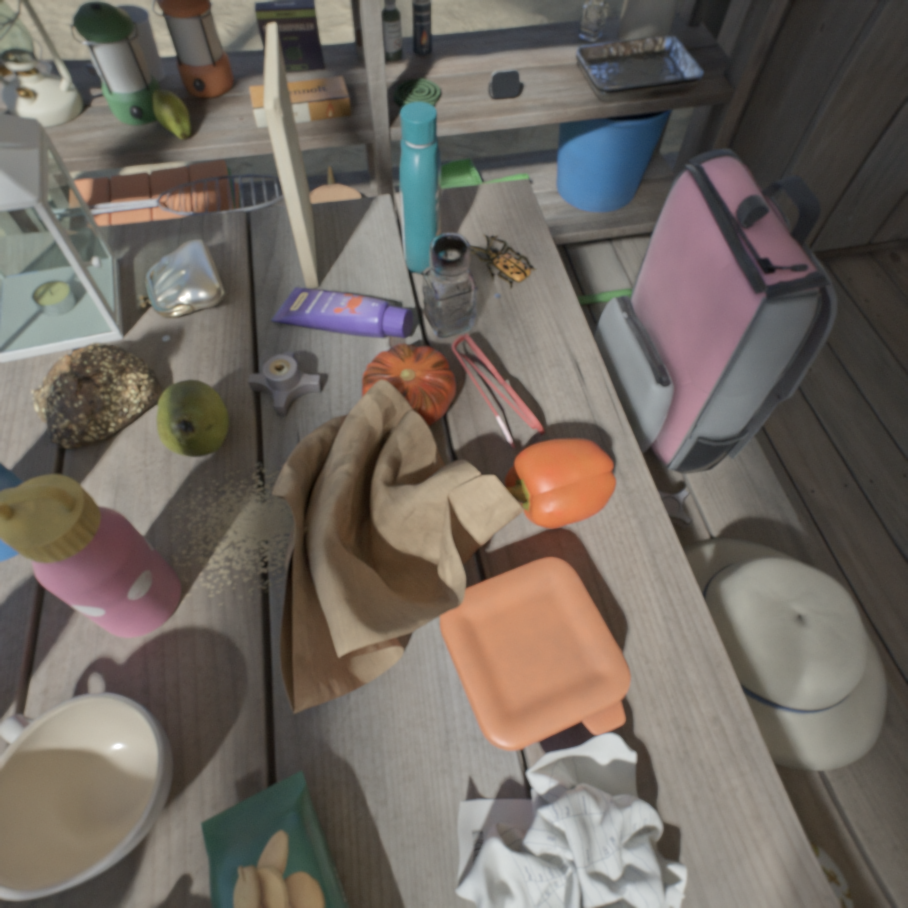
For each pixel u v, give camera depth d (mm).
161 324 708
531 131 2203
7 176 548
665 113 1506
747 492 943
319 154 2123
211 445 583
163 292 706
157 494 596
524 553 566
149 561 485
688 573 558
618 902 425
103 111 1378
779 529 912
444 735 488
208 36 1330
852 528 1411
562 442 550
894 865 710
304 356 686
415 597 523
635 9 1472
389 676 510
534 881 418
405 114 623
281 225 796
